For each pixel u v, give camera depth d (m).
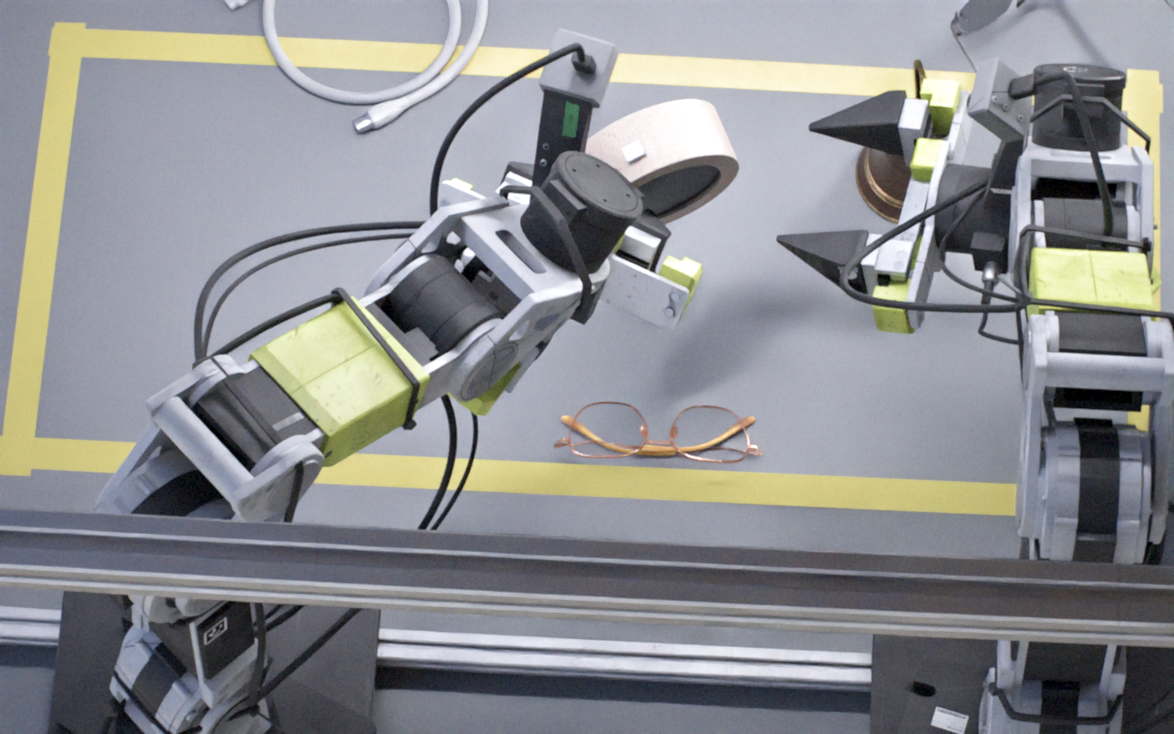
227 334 2.340
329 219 2.372
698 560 1.611
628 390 2.320
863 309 2.339
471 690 2.240
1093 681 2.023
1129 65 2.408
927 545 2.273
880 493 2.288
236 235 2.369
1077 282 1.965
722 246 2.359
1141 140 2.385
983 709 2.080
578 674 2.235
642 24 2.426
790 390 2.317
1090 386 1.883
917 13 2.426
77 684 2.218
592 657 2.230
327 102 2.407
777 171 2.380
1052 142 2.099
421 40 2.425
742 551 1.612
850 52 2.415
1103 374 1.878
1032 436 1.895
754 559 1.611
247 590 1.629
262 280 2.355
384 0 2.438
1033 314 1.972
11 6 2.442
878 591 1.605
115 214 2.377
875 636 2.222
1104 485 1.877
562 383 2.322
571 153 2.007
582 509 2.287
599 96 1.993
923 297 2.126
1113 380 1.878
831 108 2.398
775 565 1.609
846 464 2.296
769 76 2.409
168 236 2.370
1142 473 1.880
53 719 2.209
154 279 2.357
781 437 2.305
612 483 2.294
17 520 1.624
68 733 2.205
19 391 2.326
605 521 2.284
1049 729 2.026
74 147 2.397
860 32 2.421
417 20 2.431
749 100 2.402
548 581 1.608
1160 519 1.893
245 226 2.371
